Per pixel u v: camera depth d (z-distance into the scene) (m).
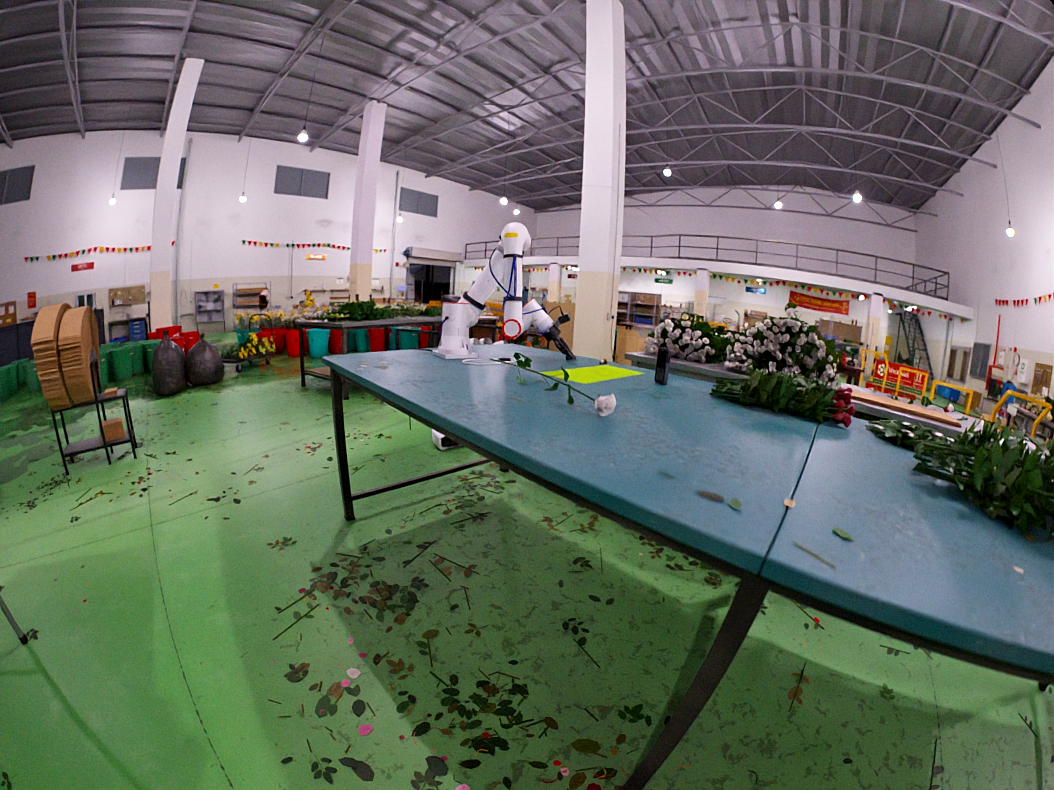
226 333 10.751
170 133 4.767
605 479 0.549
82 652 0.512
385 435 2.818
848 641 0.900
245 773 0.472
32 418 2.000
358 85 8.421
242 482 1.858
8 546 0.624
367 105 8.796
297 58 5.767
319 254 13.506
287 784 0.490
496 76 8.712
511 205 21.731
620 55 4.783
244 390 3.805
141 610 0.812
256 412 3.088
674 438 0.740
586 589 1.350
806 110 7.896
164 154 4.863
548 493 2.109
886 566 0.296
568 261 15.197
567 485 0.566
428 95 9.662
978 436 0.431
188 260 9.443
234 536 1.385
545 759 0.682
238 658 0.809
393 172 15.083
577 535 1.714
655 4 5.269
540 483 0.663
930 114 4.342
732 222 16.736
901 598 0.240
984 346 5.540
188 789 0.349
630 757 0.674
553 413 0.870
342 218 13.860
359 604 1.170
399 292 17.093
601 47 4.661
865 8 2.741
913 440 0.683
